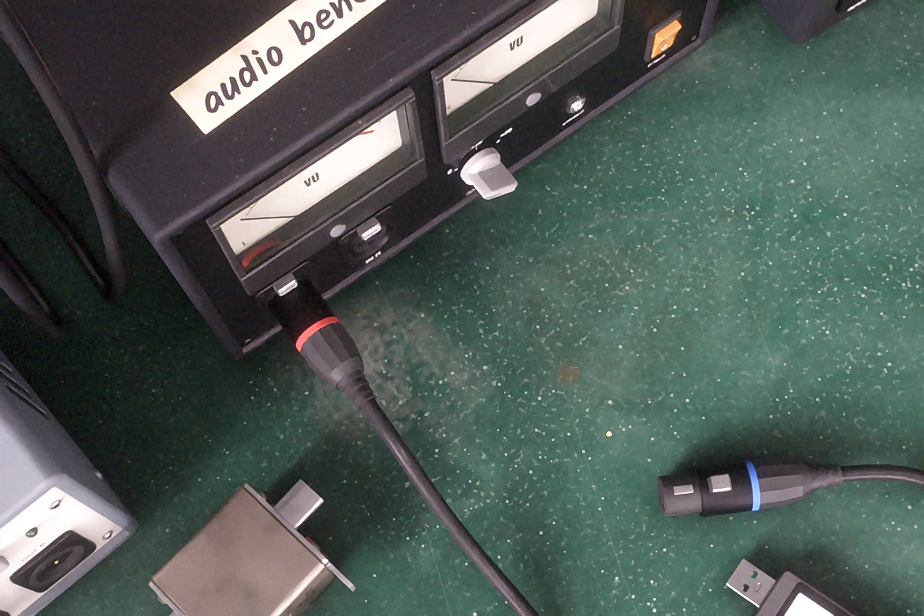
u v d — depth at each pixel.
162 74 0.407
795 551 0.479
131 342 0.522
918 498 0.483
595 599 0.478
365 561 0.488
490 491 0.493
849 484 0.486
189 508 0.499
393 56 0.404
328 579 0.478
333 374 0.464
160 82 0.406
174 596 0.458
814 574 0.477
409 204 0.487
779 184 0.525
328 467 0.500
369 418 0.464
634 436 0.497
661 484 0.474
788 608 0.462
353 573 0.487
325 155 0.408
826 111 0.534
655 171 0.531
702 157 0.531
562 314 0.514
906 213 0.518
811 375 0.500
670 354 0.506
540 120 0.499
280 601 0.455
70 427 0.512
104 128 0.402
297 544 0.461
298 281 0.475
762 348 0.504
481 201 0.531
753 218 0.521
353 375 0.465
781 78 0.540
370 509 0.494
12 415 0.409
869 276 0.511
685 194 0.527
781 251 0.516
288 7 0.411
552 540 0.486
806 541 0.480
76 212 0.541
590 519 0.488
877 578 0.475
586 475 0.493
